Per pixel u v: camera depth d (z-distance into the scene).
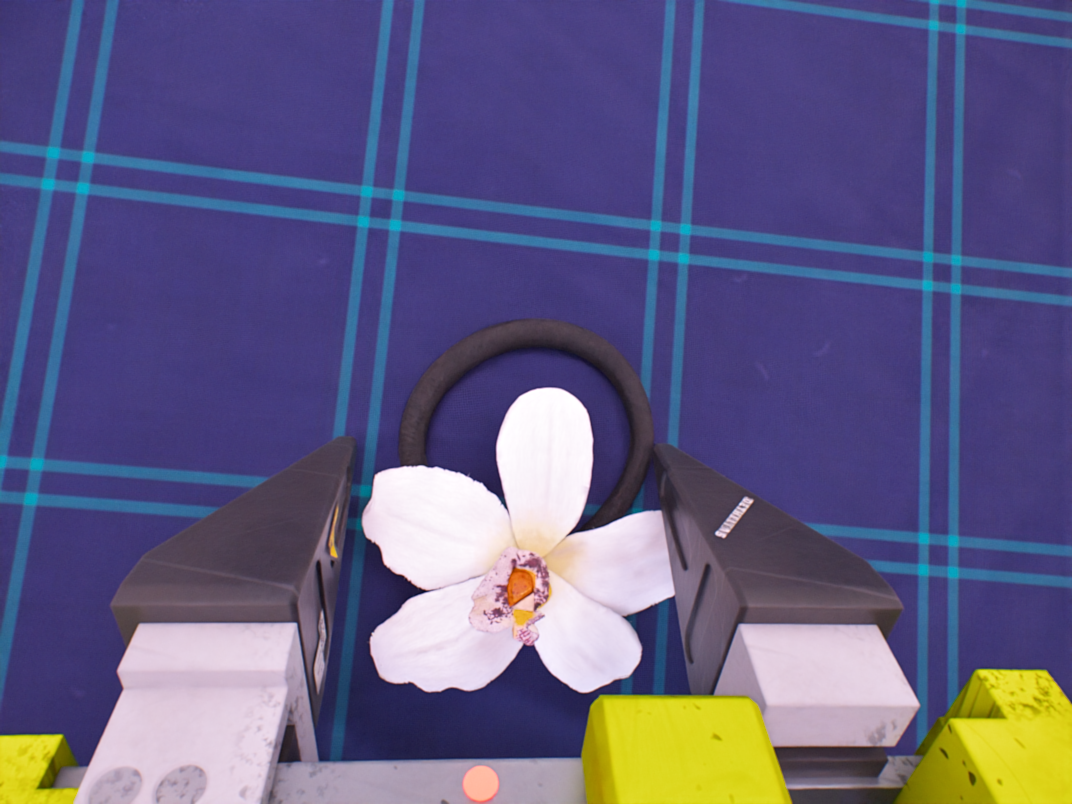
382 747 0.166
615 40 0.192
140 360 0.171
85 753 0.160
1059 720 0.107
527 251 0.183
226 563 0.117
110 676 0.162
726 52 0.194
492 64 0.188
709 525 0.137
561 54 0.190
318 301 0.176
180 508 0.168
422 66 0.186
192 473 0.169
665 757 0.093
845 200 0.193
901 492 0.185
